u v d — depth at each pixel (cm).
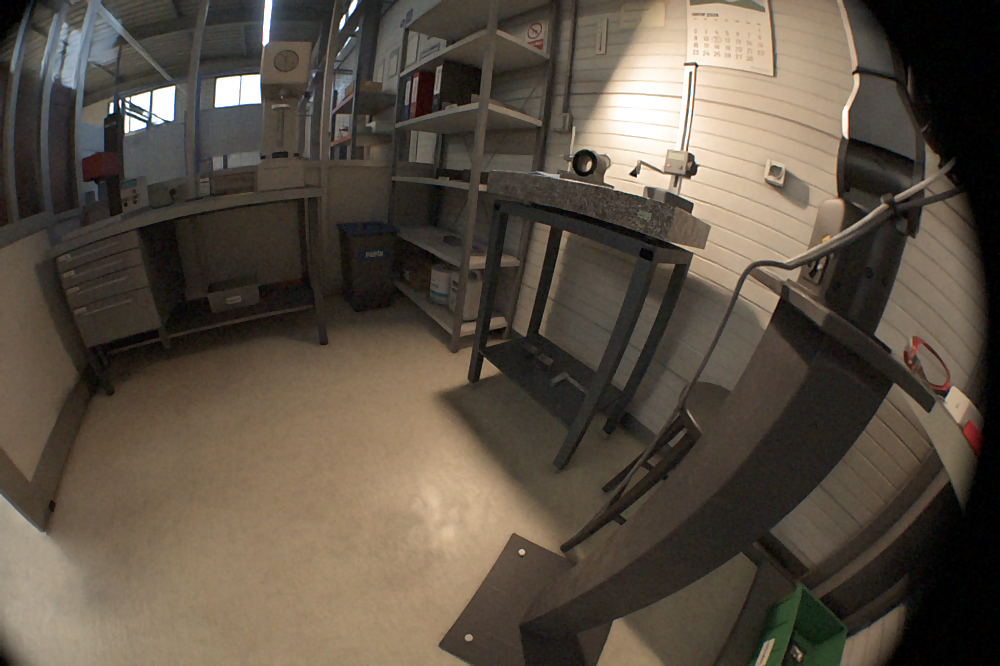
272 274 178.8
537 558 69.8
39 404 46.3
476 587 63.3
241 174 126.5
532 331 138.4
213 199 93.4
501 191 88.6
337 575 61.9
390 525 77.3
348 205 182.9
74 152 58.2
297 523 72.6
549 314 147.1
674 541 22.3
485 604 58.4
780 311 16.5
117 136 66.6
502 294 174.8
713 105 53.7
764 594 33.4
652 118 74.6
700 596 51.7
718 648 34.7
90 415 78.6
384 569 65.6
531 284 153.1
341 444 100.7
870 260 6.4
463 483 92.6
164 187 110.8
